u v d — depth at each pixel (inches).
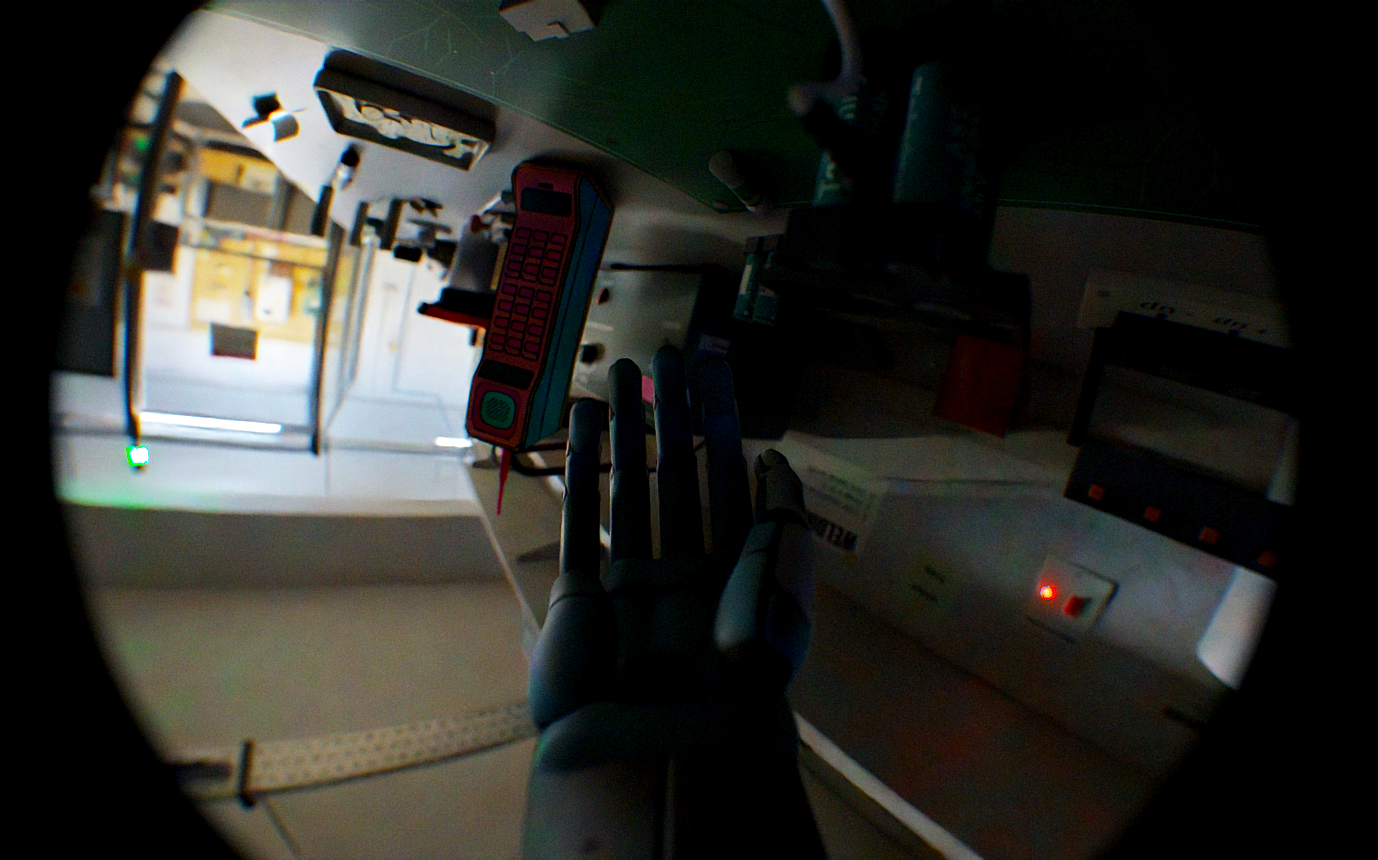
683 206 10.33
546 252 9.65
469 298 19.09
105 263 36.27
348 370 130.07
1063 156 3.19
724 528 5.72
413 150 8.01
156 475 78.00
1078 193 3.62
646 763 2.36
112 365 41.08
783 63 3.74
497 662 80.65
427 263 144.13
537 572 35.63
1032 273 6.62
